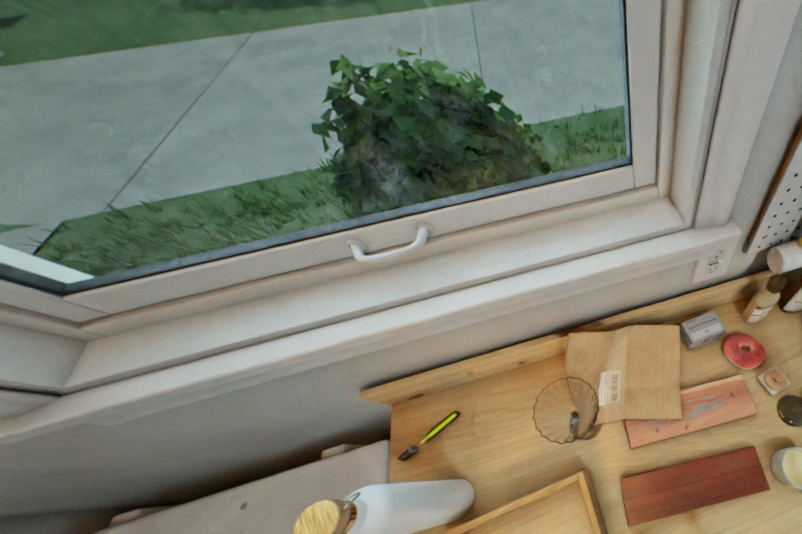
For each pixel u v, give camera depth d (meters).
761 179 0.439
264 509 0.578
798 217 0.519
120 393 0.372
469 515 0.543
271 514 0.574
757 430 0.600
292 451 0.738
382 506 0.368
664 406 0.596
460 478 0.570
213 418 0.517
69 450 0.469
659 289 0.624
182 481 0.688
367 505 0.361
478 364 0.595
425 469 0.578
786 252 0.543
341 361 0.493
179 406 0.462
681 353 0.676
